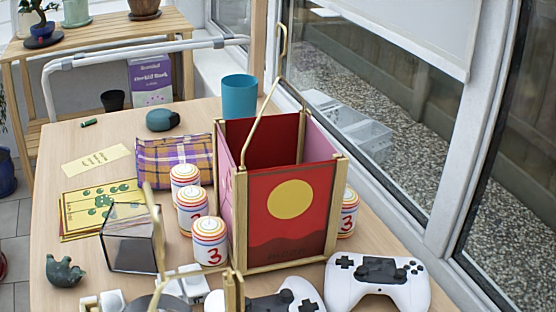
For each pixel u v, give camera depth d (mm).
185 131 1002
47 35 1631
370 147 2325
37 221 707
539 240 1878
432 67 2646
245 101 980
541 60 1874
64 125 1008
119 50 1011
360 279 583
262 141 689
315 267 664
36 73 2135
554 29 1740
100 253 659
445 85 2568
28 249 1697
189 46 1056
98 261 644
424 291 570
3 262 1595
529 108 2017
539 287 1612
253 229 591
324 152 629
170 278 274
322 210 611
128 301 583
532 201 2061
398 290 574
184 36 1811
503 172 2247
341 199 604
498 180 2292
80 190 784
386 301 607
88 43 1660
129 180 821
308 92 2769
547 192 1962
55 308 551
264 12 1053
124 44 2188
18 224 1825
